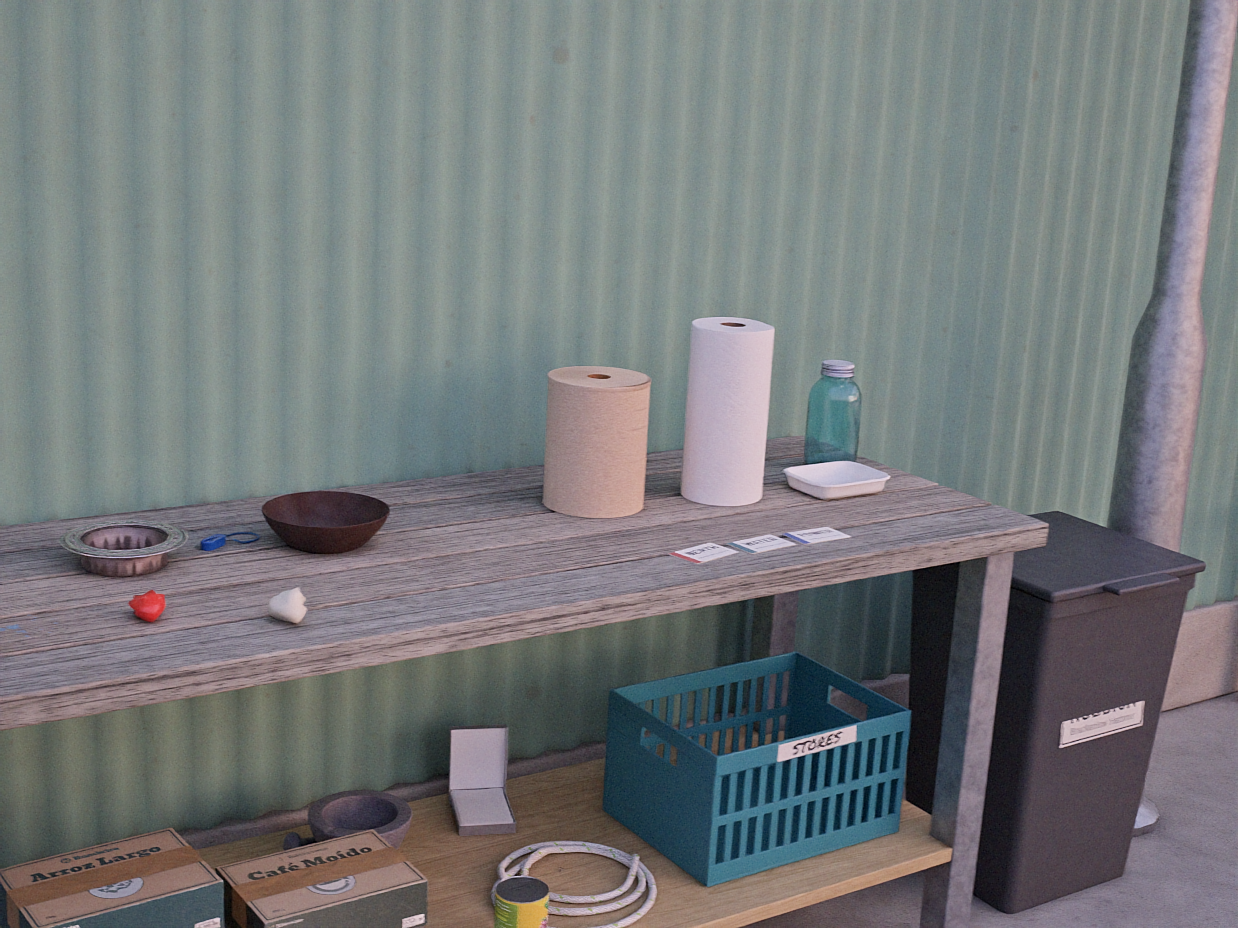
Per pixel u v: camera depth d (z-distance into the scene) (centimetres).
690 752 260.0
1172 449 321.0
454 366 274.1
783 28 293.1
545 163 274.1
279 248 252.5
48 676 185.2
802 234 306.5
